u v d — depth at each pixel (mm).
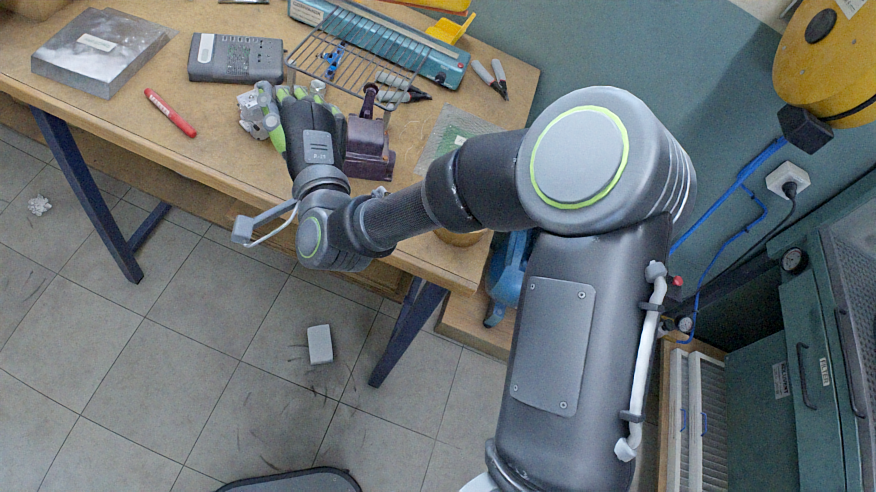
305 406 1339
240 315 1415
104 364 1211
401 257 718
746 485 1163
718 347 1854
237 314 1414
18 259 1260
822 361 968
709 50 958
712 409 1528
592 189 238
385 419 1393
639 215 236
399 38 912
